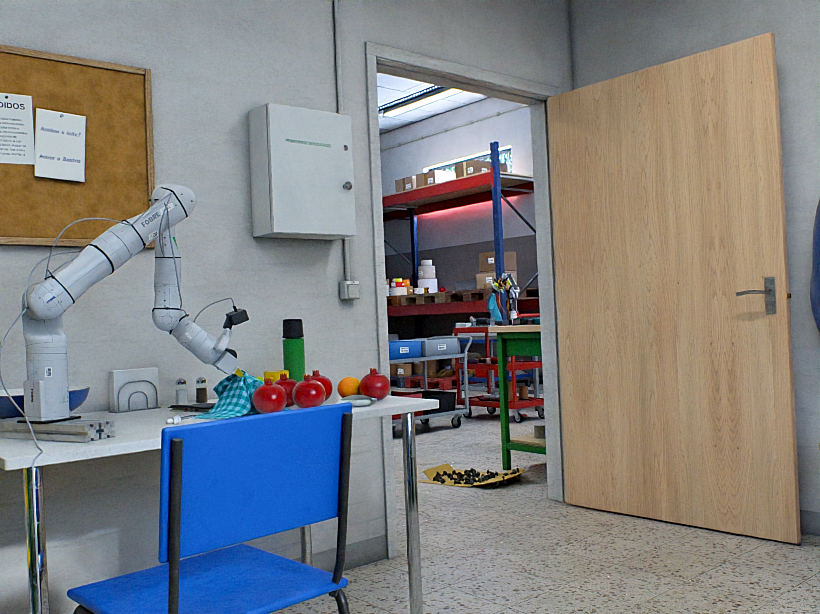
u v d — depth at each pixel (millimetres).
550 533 3415
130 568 2492
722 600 2538
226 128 2777
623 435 3645
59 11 2417
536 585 2770
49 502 2342
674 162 3420
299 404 2196
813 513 3188
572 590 2703
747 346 3195
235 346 2766
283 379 2309
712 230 3297
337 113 3083
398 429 6818
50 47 2396
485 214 11219
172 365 2613
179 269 2097
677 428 3439
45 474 2338
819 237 3065
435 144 12002
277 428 1405
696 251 3353
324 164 2861
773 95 3090
